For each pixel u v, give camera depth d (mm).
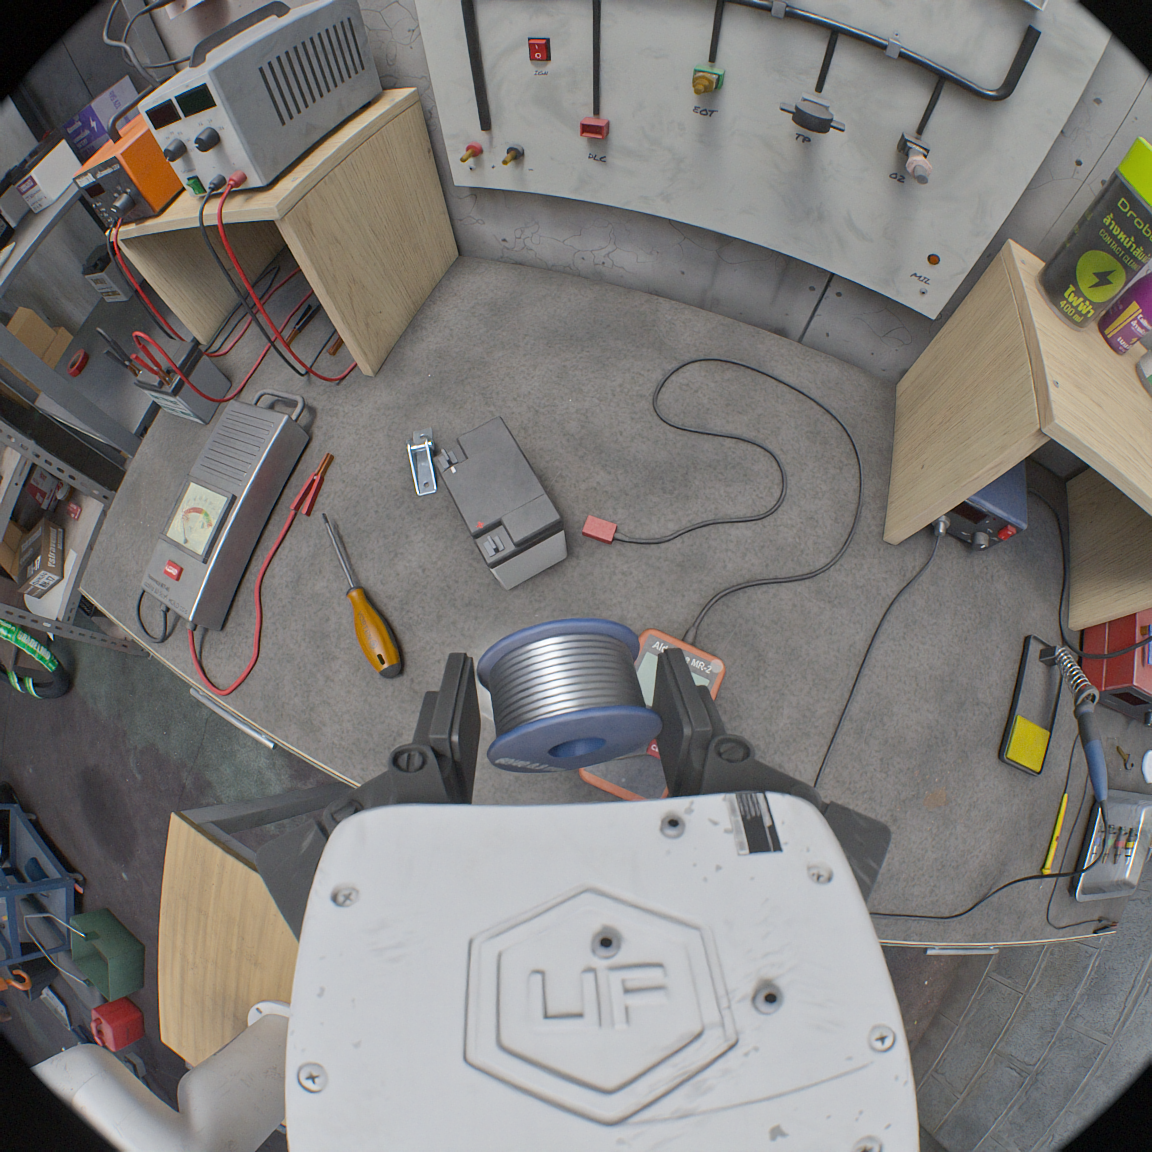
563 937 66
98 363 624
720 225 448
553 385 563
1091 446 238
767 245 449
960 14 125
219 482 470
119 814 1160
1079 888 353
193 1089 163
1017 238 304
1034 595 493
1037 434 268
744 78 276
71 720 1242
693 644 485
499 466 420
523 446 542
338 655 483
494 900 71
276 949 373
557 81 328
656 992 56
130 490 542
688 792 130
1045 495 531
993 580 499
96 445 852
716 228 453
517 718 138
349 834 81
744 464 536
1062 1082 326
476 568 506
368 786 114
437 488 530
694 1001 55
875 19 171
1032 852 403
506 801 446
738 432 546
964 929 385
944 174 275
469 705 147
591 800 446
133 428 572
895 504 500
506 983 58
